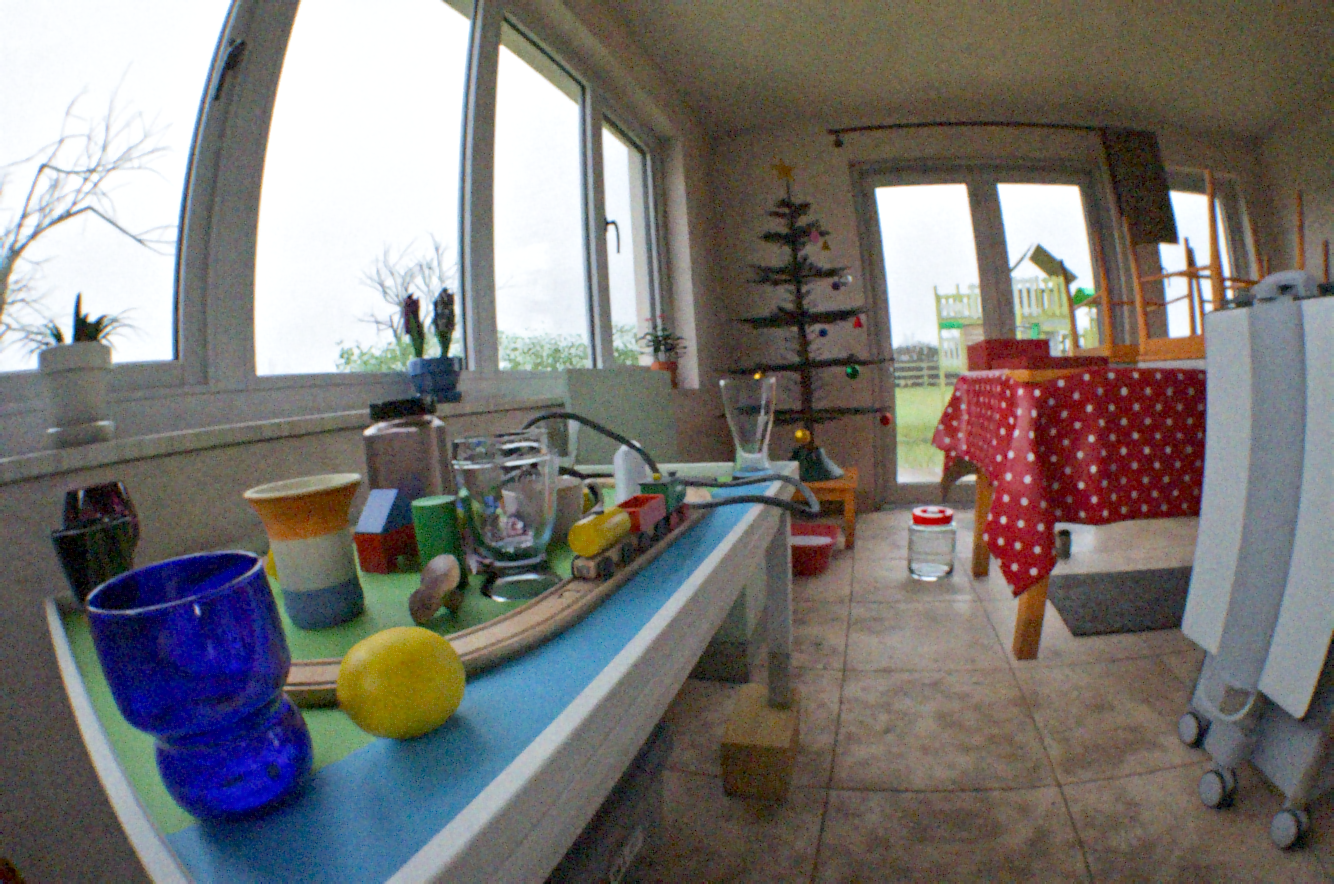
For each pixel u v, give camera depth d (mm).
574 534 392
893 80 2111
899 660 1241
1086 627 1171
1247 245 1793
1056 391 974
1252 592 444
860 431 2800
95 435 329
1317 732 293
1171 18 1010
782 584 863
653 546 479
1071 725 813
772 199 2767
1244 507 489
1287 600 376
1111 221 2152
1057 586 1480
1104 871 444
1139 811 523
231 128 514
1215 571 550
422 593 332
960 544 2094
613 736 218
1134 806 539
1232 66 1078
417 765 184
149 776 125
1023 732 842
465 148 1103
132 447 371
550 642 313
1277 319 382
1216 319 528
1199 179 1893
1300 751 315
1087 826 546
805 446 2404
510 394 1297
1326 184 1049
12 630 199
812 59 1985
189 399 524
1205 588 572
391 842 136
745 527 486
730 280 2919
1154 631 1049
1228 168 1708
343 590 333
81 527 245
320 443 660
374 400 881
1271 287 379
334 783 162
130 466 374
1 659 177
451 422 942
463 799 166
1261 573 429
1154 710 752
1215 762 470
